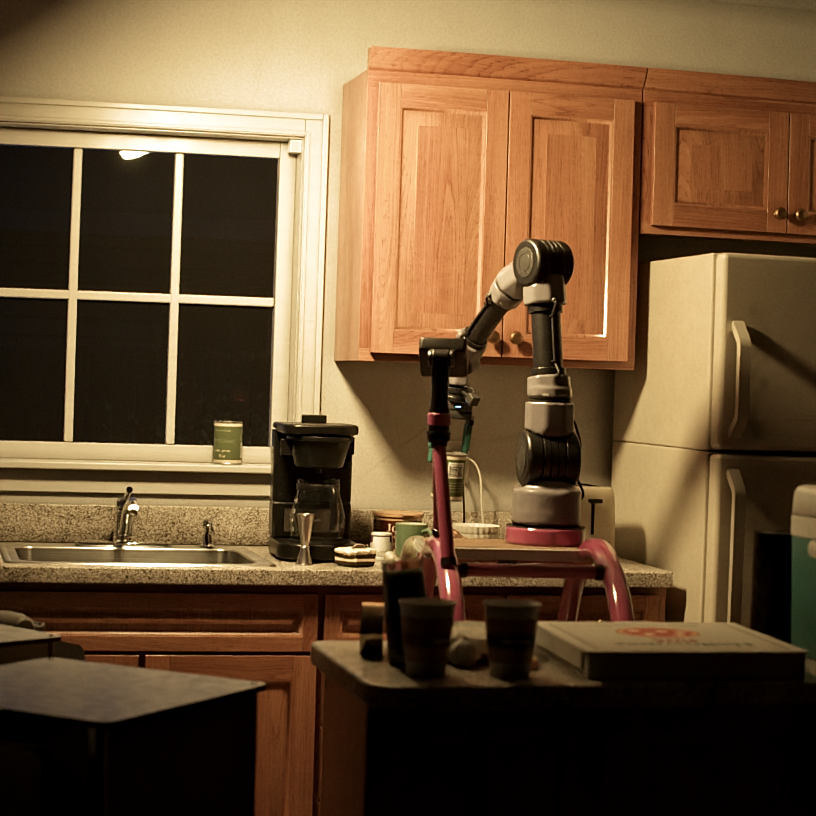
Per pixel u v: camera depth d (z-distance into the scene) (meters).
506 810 3.039
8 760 2.650
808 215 5.180
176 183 5.179
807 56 5.523
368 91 4.904
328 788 3.246
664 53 5.418
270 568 4.566
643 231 5.089
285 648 4.582
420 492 5.278
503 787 3.037
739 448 4.664
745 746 3.141
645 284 5.147
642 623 3.364
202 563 4.977
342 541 4.809
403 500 5.267
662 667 3.015
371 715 2.982
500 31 5.302
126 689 2.970
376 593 4.652
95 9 5.036
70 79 5.026
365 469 5.240
